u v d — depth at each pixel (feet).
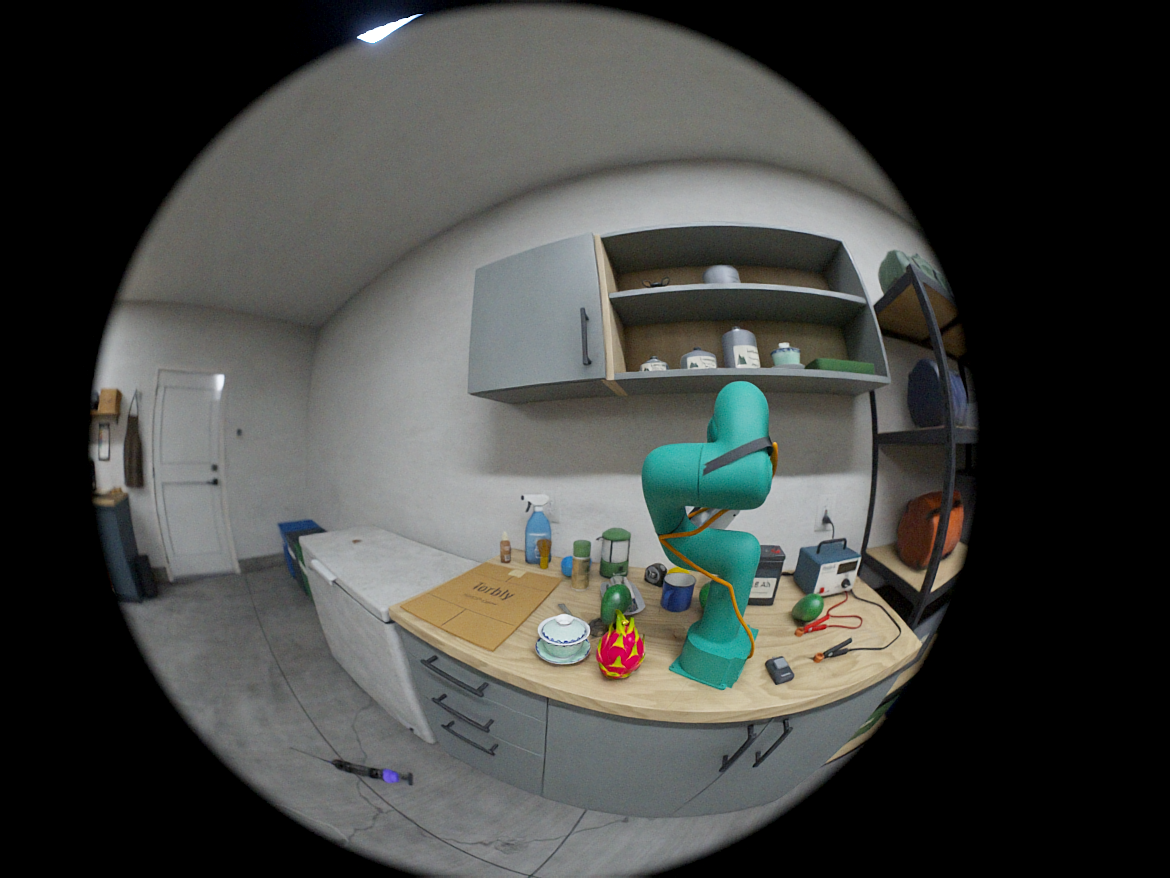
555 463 3.463
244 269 3.355
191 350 3.441
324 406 7.122
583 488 3.289
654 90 1.085
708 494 0.889
